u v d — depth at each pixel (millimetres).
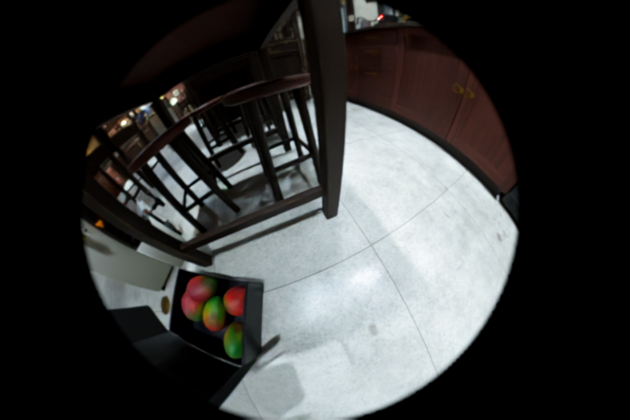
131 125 704
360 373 186
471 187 433
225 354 210
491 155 287
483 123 261
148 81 202
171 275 447
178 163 1256
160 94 295
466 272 250
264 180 702
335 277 384
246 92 233
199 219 625
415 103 663
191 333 263
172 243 306
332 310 326
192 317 281
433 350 152
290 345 276
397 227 434
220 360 175
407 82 607
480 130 300
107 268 159
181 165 1177
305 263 427
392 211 475
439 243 352
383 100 927
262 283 400
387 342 228
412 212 452
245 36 274
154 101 294
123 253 234
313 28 85
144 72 135
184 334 236
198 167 386
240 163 859
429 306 248
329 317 315
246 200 639
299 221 524
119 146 575
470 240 304
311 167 699
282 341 285
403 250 381
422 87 526
